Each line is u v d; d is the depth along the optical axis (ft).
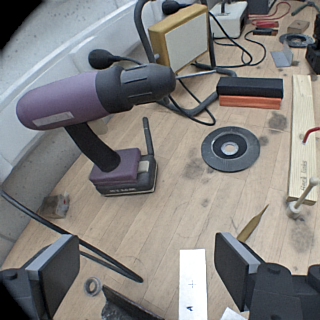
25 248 1.179
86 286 0.955
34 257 0.237
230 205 1.090
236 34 2.198
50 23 1.089
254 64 1.841
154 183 1.216
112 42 1.440
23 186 1.238
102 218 1.205
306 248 0.882
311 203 0.972
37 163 1.299
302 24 2.115
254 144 1.258
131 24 1.548
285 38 2.008
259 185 1.124
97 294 0.943
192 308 0.829
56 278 0.224
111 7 1.463
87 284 0.960
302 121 1.250
